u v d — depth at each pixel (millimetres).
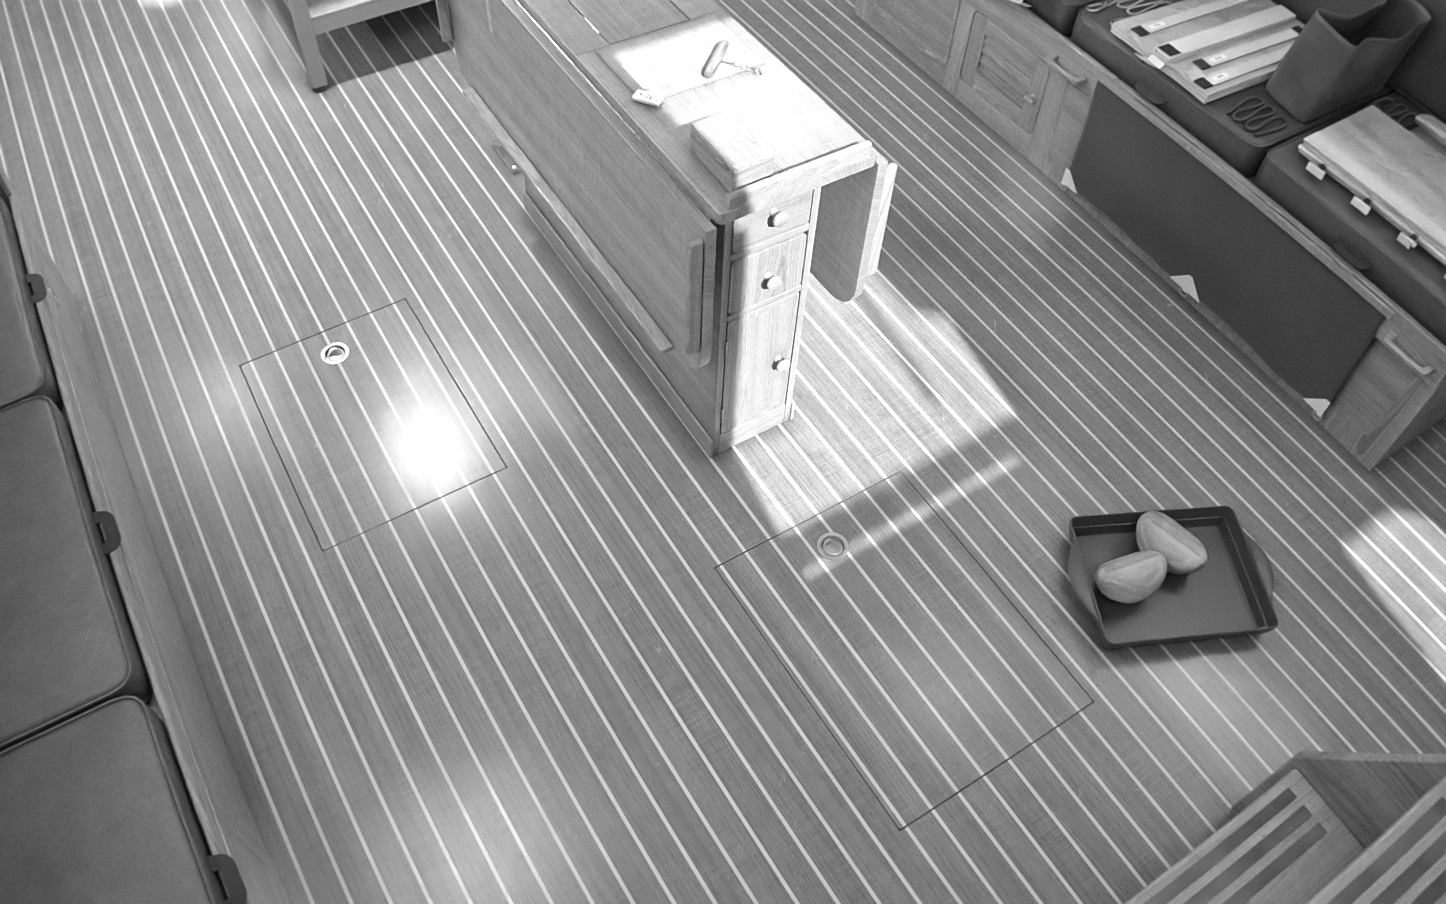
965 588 2140
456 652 2026
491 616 2072
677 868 1808
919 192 2817
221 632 2029
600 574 2134
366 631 2044
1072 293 2623
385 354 2443
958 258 2679
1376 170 2182
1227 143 2327
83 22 3207
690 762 1918
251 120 2922
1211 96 2335
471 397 2379
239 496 2210
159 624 1794
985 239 2722
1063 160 2794
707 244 1703
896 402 2407
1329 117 2356
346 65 3076
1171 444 2363
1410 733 1971
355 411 2347
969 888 1799
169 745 1521
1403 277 2078
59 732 1470
